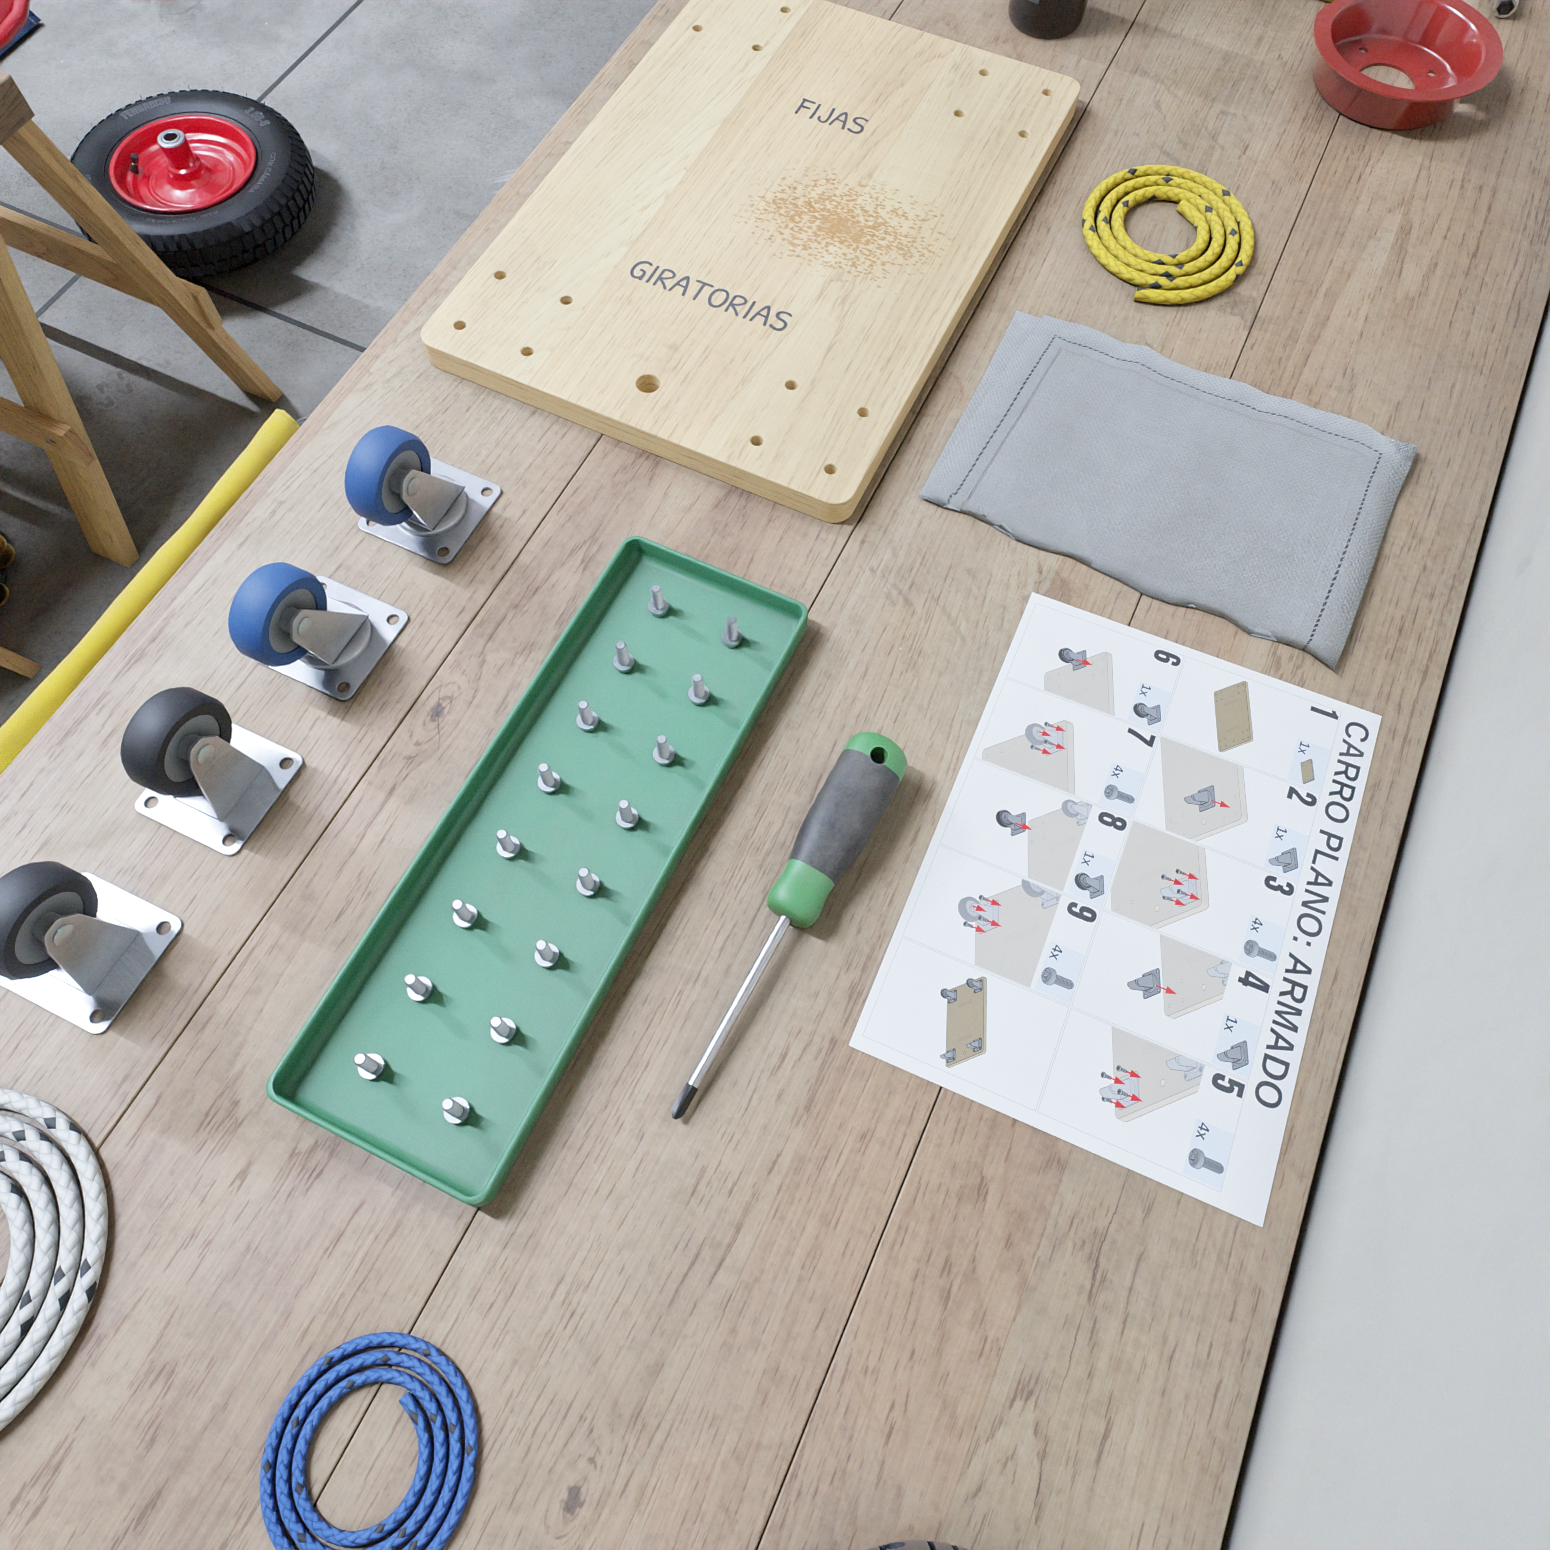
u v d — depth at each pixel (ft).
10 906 1.562
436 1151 1.648
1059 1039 1.741
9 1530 1.463
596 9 7.242
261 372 5.683
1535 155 2.606
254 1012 1.742
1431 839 1.819
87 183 4.460
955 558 2.119
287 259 6.280
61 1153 1.640
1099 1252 1.617
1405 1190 1.433
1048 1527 1.478
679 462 2.195
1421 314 2.396
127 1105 1.683
